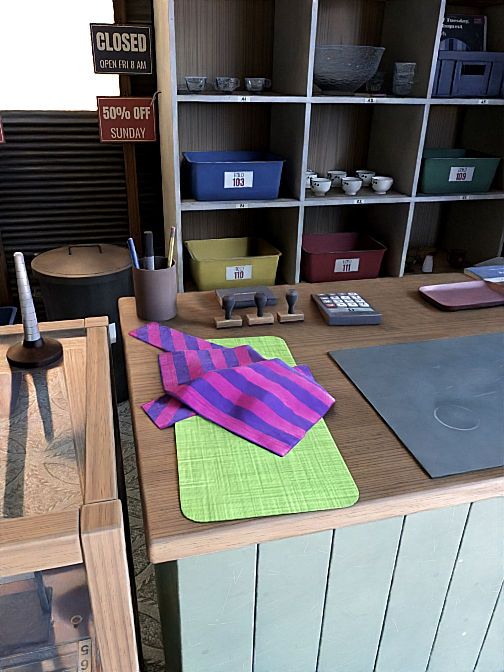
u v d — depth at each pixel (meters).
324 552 0.636
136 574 1.589
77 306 2.116
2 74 2.167
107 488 0.561
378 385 0.808
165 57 1.907
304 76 1.973
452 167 2.292
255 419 0.713
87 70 2.236
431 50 2.032
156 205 2.550
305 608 0.673
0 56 2.139
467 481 0.627
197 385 0.743
